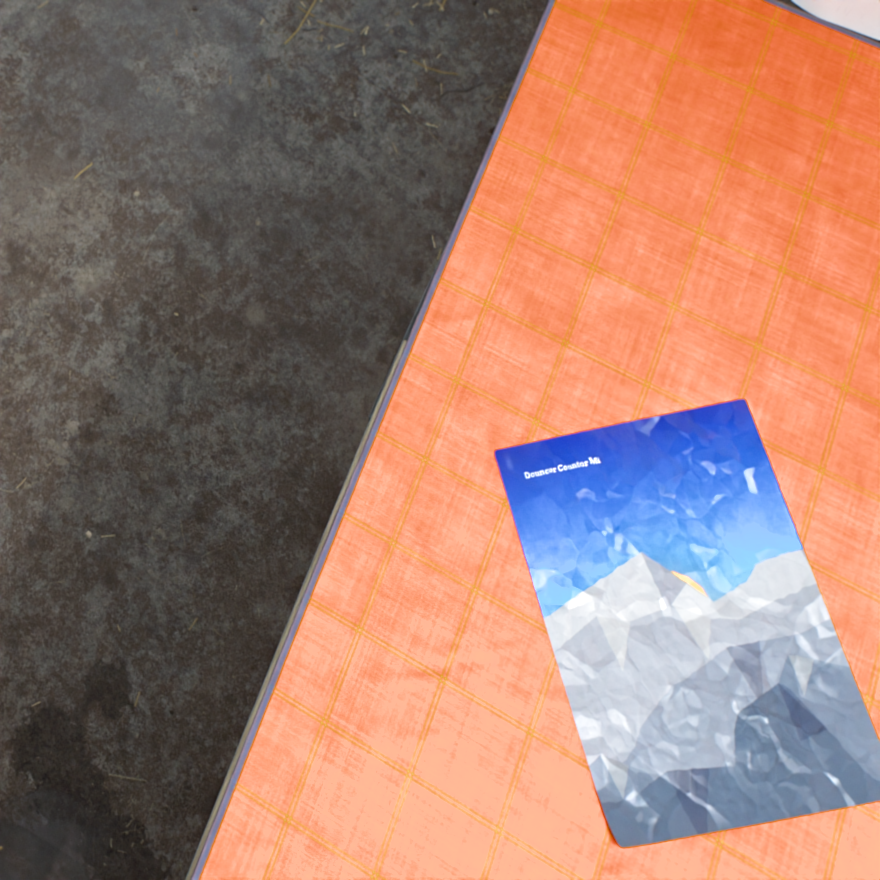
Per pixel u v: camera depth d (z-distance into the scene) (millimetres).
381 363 1879
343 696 866
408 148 2015
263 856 827
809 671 874
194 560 1767
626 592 893
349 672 872
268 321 1905
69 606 1742
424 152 2013
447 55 2079
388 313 1910
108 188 1988
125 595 1748
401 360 959
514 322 970
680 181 1015
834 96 1042
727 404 945
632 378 953
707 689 869
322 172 2000
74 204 1977
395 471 926
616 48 1061
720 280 983
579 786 845
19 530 1782
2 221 1966
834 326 969
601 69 1053
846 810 842
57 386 1864
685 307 975
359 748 853
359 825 835
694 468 927
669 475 925
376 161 2007
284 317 1907
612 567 900
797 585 896
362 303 1916
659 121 1035
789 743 857
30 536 1779
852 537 909
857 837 836
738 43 1061
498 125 1035
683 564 901
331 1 2118
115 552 1771
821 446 934
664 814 839
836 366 957
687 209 1006
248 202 1980
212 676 1707
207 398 1858
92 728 1681
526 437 936
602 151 1025
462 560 902
